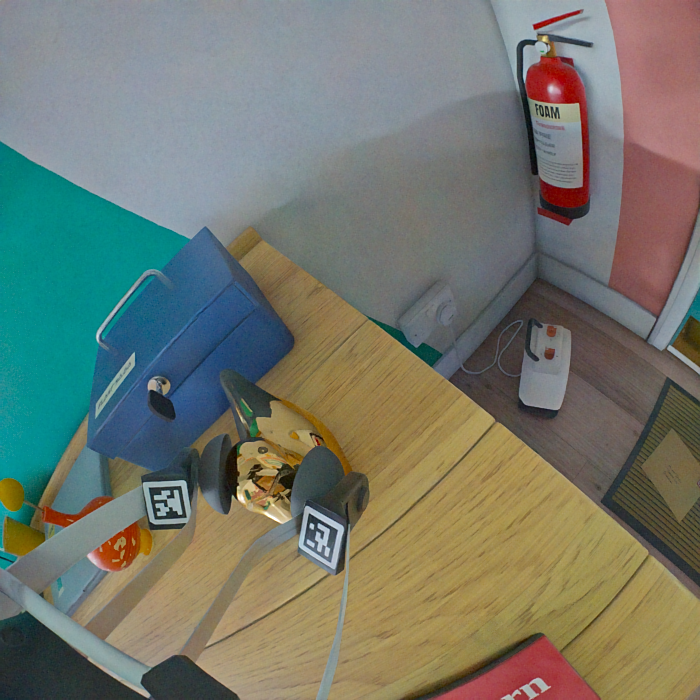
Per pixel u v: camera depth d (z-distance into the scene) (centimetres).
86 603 20.1
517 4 30.8
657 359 68.0
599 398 73.4
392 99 41.1
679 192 36.1
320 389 23.3
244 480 12.1
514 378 89.4
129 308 29.1
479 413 17.4
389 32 32.9
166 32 18.7
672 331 59.9
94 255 29.4
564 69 32.5
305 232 46.9
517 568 11.9
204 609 16.5
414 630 11.9
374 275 59.9
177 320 20.8
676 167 32.9
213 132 30.8
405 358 21.6
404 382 20.7
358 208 49.9
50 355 30.1
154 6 15.0
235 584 6.5
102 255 30.1
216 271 21.9
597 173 53.7
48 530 29.1
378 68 36.5
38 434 32.0
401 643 11.7
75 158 21.5
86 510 17.2
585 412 73.7
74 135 19.8
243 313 21.9
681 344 59.8
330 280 54.6
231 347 22.9
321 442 17.8
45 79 12.3
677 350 62.5
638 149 38.9
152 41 18.5
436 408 18.8
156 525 9.3
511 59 45.9
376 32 32.1
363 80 36.8
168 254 36.1
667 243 47.7
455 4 32.7
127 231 30.9
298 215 44.6
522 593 11.0
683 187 34.3
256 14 22.9
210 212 36.7
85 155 22.2
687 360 59.7
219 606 5.4
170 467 10.7
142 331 23.4
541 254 93.6
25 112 13.0
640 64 22.8
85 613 19.2
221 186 35.6
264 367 25.7
